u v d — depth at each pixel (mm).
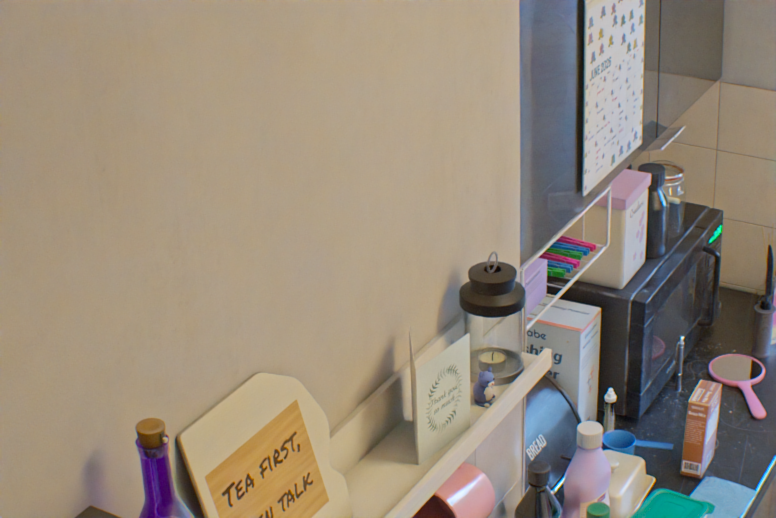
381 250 1700
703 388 2468
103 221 1241
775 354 2856
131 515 1358
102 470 1305
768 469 2493
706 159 3027
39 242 1172
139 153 1267
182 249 1353
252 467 1486
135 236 1285
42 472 1228
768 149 2942
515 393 1849
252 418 1491
